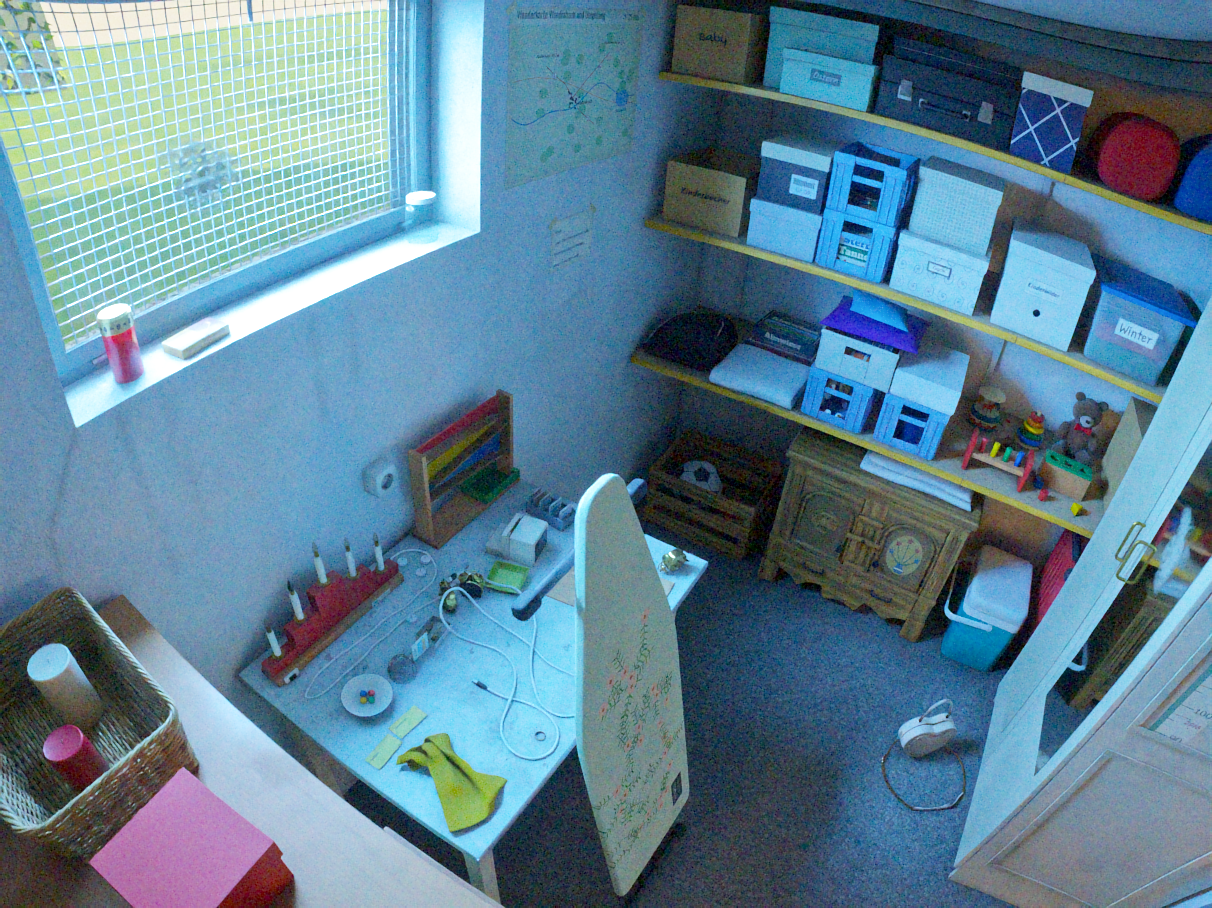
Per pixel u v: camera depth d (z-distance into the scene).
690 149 2.415
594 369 2.394
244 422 1.212
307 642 1.407
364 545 1.653
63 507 0.913
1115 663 1.291
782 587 2.776
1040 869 1.542
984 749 2.145
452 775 1.218
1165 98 1.665
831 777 2.081
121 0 0.812
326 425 1.408
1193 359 1.388
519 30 1.428
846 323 2.134
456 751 1.283
